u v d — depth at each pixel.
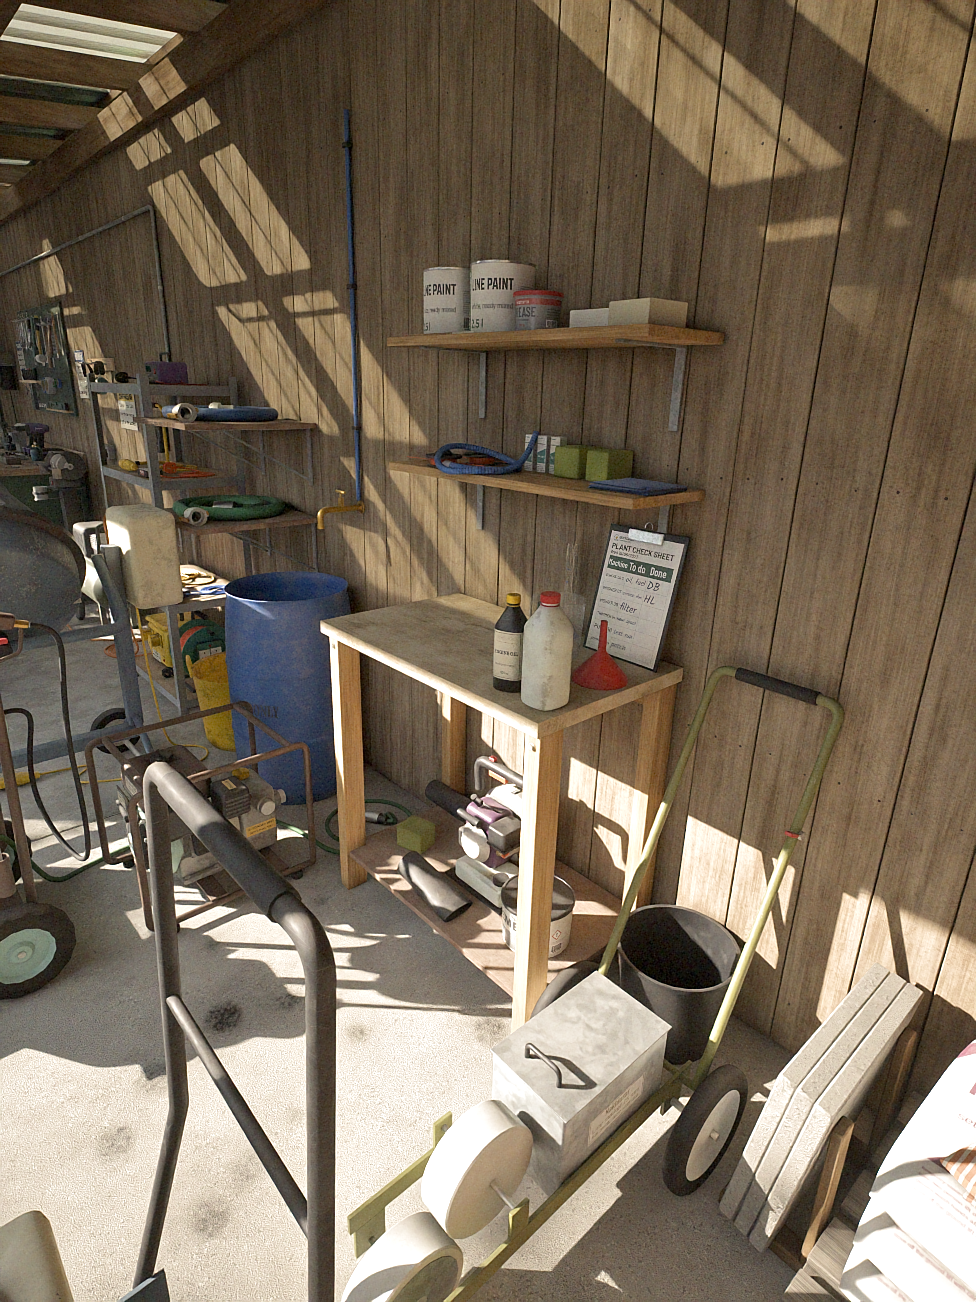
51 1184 1.437
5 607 2.181
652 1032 1.405
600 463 1.678
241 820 2.323
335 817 2.684
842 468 1.392
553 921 1.812
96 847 2.473
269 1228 1.373
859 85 1.245
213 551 3.822
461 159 1.959
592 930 1.955
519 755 2.287
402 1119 1.584
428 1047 1.759
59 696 3.636
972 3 1.113
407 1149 1.522
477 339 1.685
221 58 2.679
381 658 1.827
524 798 1.549
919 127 1.194
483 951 1.871
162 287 3.601
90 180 4.059
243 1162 1.487
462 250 2.025
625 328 1.384
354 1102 1.618
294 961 2.009
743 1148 1.543
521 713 1.480
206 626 3.593
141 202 3.599
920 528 1.314
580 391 1.819
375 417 2.494
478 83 1.862
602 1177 1.478
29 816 2.637
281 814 2.693
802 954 1.675
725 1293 1.293
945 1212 1.021
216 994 1.894
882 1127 1.445
